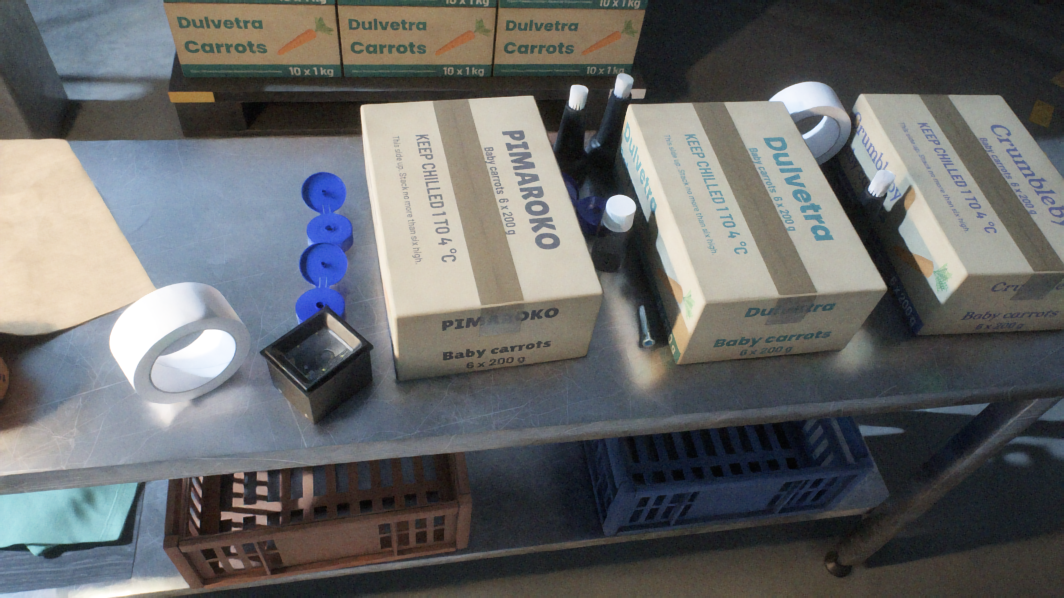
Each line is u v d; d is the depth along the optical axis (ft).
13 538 3.742
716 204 2.752
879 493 4.485
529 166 2.762
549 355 2.665
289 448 2.406
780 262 2.613
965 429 3.681
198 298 2.304
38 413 2.381
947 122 3.200
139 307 2.247
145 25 7.473
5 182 2.914
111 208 2.901
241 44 6.178
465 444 2.557
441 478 4.181
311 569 3.795
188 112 6.411
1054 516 5.354
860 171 3.274
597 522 4.186
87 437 2.352
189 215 2.923
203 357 2.496
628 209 2.773
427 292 2.371
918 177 2.968
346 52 6.380
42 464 2.287
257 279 2.779
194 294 2.309
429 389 2.585
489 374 2.647
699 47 8.311
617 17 6.531
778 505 4.203
